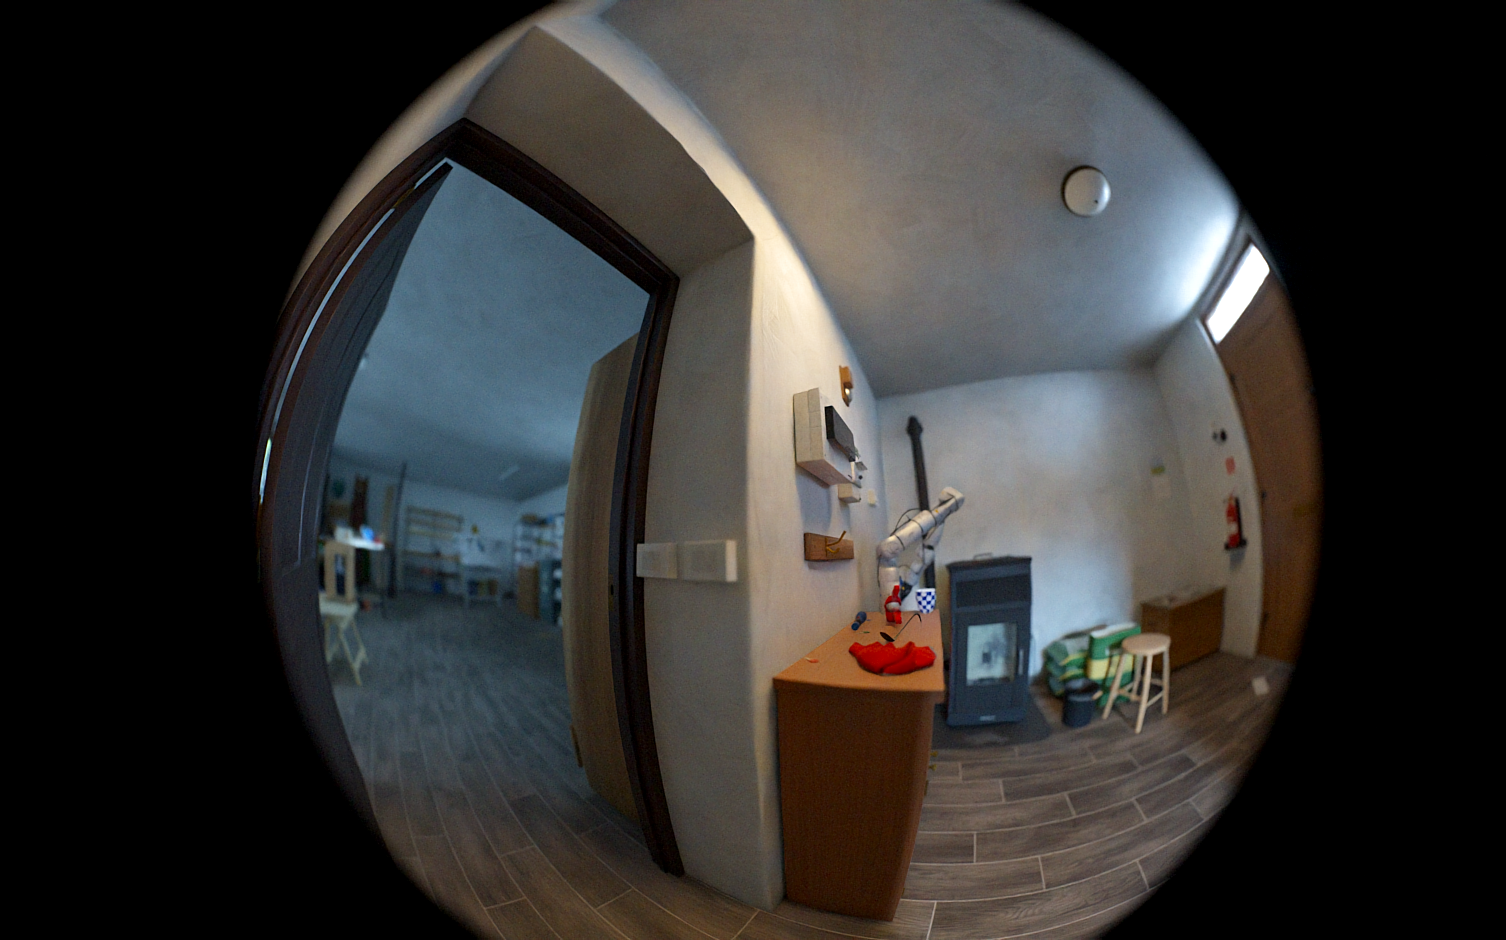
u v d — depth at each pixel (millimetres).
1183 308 724
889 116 539
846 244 1177
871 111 530
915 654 571
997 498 2080
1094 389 1766
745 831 477
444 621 2469
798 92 474
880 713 499
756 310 758
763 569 646
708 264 893
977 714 1350
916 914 293
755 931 289
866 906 341
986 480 2141
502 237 748
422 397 1613
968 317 1562
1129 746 558
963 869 422
